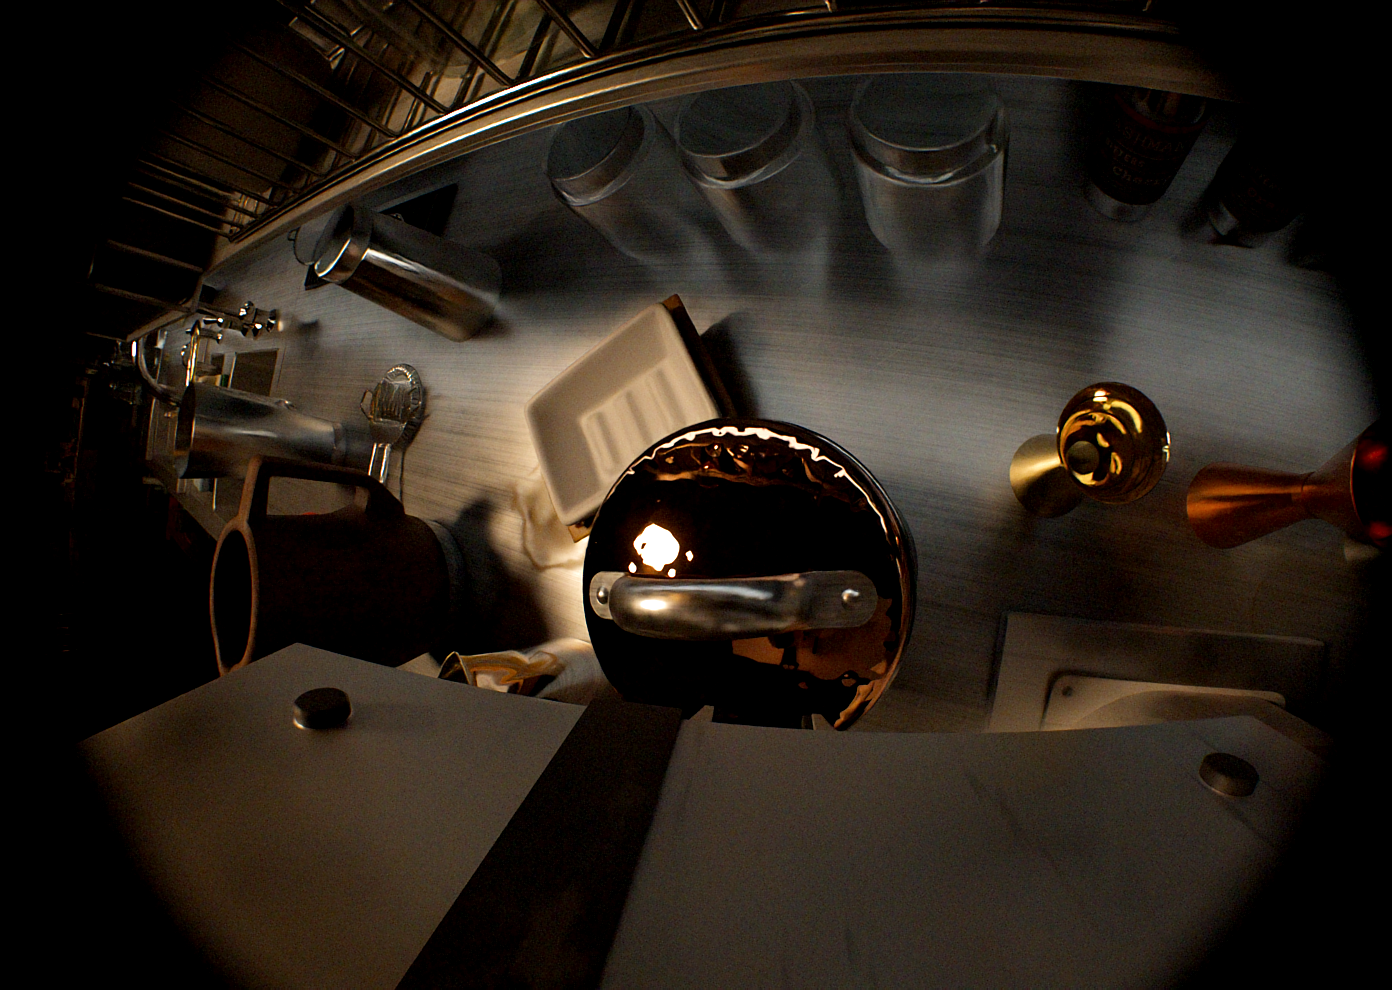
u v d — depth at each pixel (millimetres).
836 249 282
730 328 308
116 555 2544
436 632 364
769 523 143
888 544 135
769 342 298
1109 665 202
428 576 349
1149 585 208
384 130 101
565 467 308
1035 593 233
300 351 570
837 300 281
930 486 258
